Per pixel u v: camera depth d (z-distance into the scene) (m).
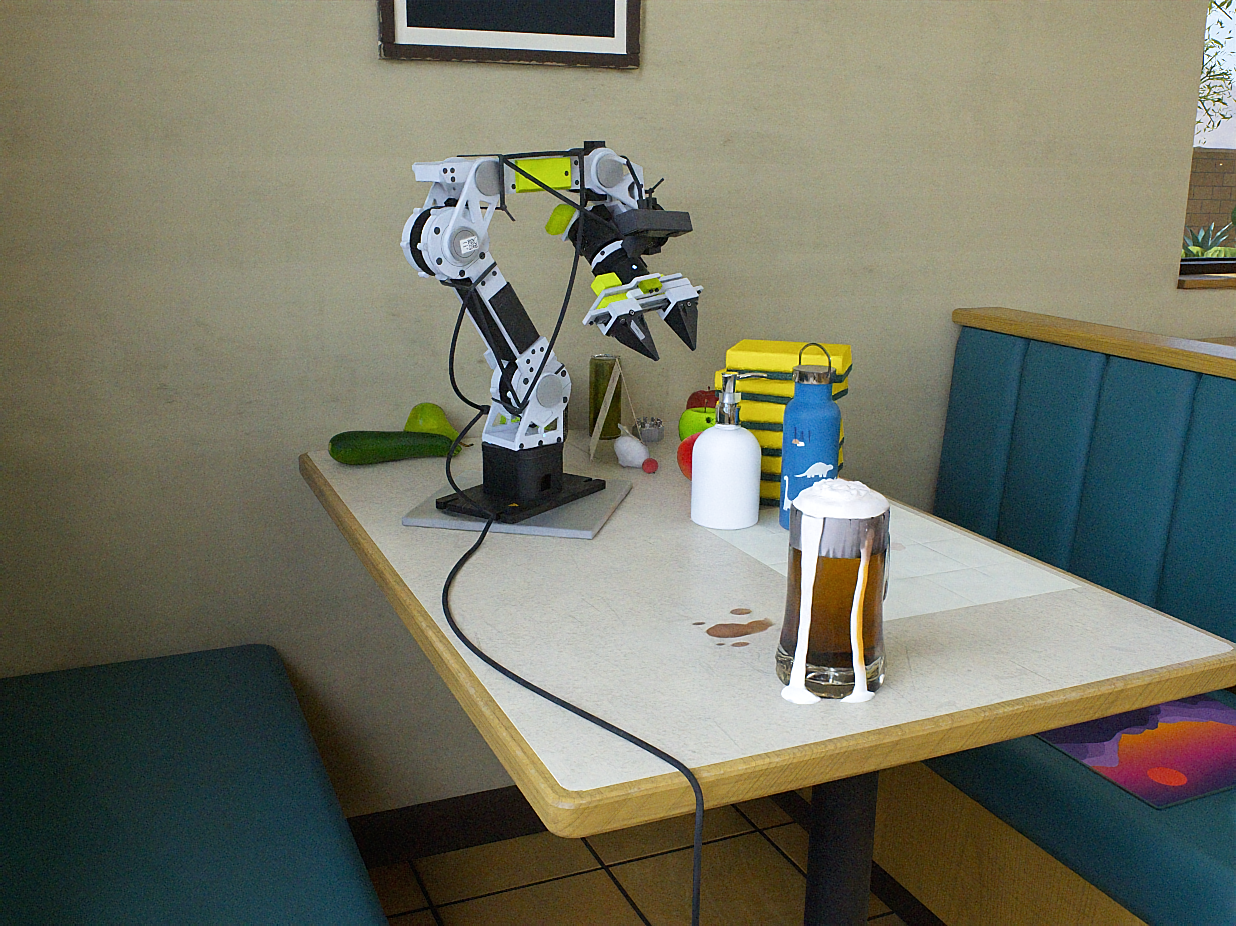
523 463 1.526
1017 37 2.235
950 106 2.210
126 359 1.740
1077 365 2.020
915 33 2.144
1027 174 2.318
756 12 2.011
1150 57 2.375
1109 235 2.438
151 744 1.542
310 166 1.781
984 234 2.309
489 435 1.560
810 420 1.448
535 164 1.455
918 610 1.236
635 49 1.917
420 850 2.117
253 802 1.407
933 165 2.225
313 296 1.827
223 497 1.843
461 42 1.814
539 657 1.109
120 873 1.259
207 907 1.205
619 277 1.541
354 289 1.850
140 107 1.669
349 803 2.049
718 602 1.253
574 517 1.504
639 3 1.902
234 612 1.892
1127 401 1.920
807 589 1.016
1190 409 1.830
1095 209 2.407
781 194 2.111
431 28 1.791
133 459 1.776
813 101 2.093
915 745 0.979
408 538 1.452
